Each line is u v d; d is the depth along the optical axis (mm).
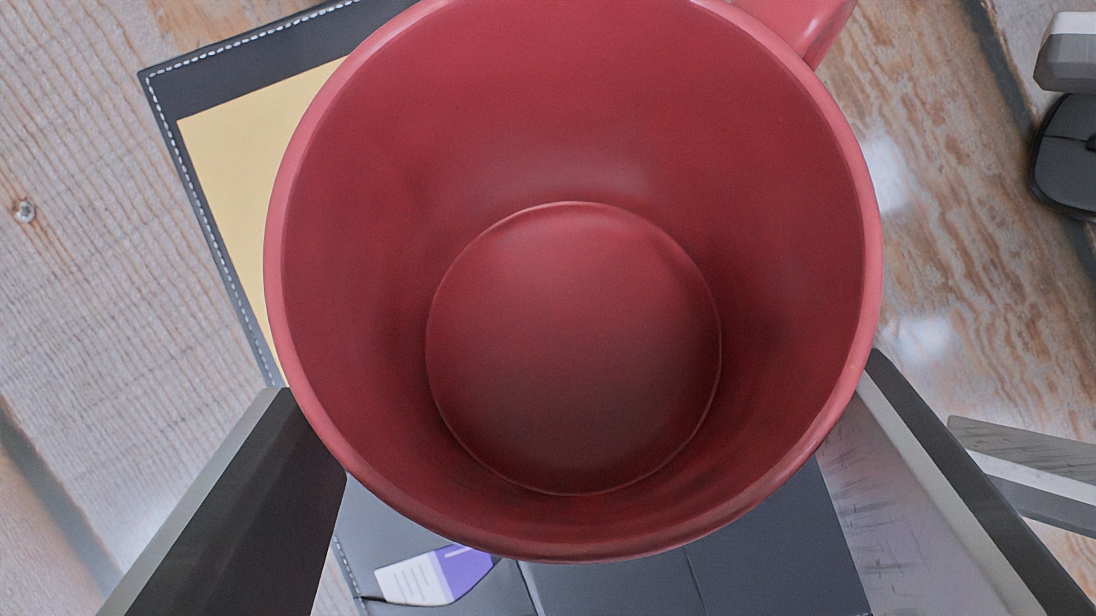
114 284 338
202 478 93
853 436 102
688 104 129
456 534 91
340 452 93
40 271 337
